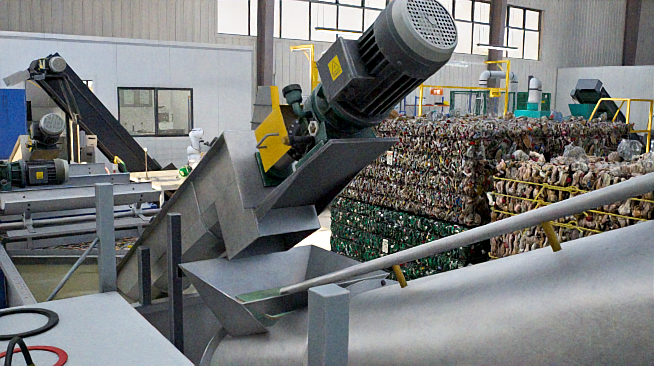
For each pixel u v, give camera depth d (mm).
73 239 3942
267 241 2058
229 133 1858
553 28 23914
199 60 11060
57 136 4738
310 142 1600
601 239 938
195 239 2207
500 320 966
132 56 10338
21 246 3756
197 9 15243
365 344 1252
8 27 12803
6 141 7545
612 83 22493
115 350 1272
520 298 957
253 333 1791
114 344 1302
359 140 1496
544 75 23954
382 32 1295
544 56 23774
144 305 2531
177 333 2137
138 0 14354
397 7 1277
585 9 25018
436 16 1315
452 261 4893
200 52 11050
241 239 1872
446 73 20716
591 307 832
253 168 1851
